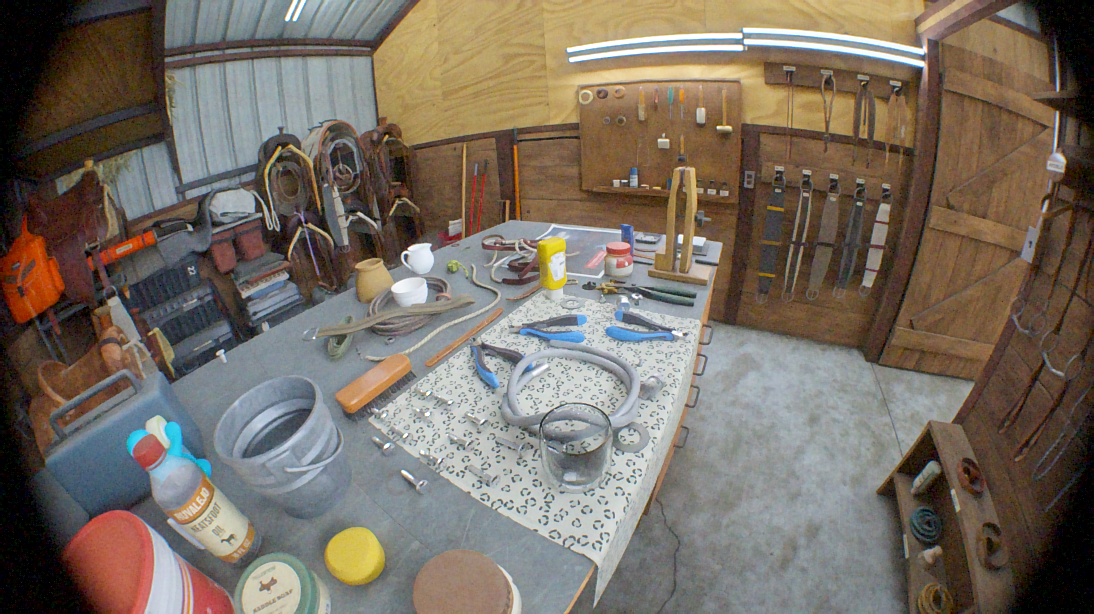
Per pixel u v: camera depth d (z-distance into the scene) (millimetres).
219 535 195
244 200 1949
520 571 269
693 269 903
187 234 1625
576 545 292
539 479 377
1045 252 323
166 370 1031
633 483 359
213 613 127
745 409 1585
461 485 369
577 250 1158
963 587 297
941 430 677
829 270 1828
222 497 222
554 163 2613
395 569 260
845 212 1640
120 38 365
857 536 798
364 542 259
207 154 1965
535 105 2475
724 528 1017
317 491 295
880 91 1211
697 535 1015
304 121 2750
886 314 1558
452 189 3304
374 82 3295
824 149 1529
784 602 685
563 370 576
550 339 650
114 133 941
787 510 1013
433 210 3581
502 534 309
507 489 365
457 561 229
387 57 3038
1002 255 937
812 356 1888
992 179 855
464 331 714
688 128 1963
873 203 1510
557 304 803
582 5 1928
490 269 1045
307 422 287
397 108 3263
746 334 2226
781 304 2103
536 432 438
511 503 346
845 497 972
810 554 812
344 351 634
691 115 1915
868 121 1304
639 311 748
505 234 1413
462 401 514
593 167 2429
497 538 304
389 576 251
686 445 1437
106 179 1150
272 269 2120
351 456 400
